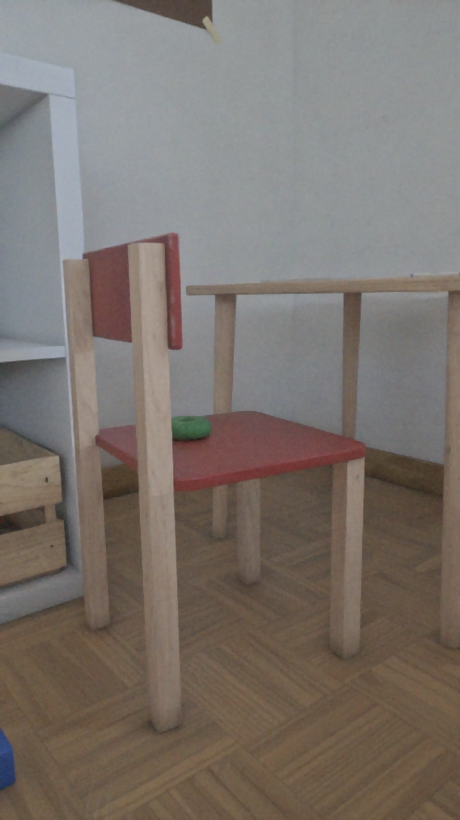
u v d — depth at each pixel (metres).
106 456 1.390
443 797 0.557
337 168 1.501
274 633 0.831
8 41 1.140
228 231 1.517
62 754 0.617
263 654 0.783
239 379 1.605
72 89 0.825
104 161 1.290
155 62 1.332
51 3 1.179
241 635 0.827
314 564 1.041
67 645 0.810
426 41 1.272
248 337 1.605
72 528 0.939
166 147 1.377
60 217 0.840
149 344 0.569
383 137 1.384
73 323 0.765
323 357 1.619
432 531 1.176
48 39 1.185
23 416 1.054
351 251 1.499
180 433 0.754
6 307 1.052
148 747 0.625
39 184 0.871
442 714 0.666
